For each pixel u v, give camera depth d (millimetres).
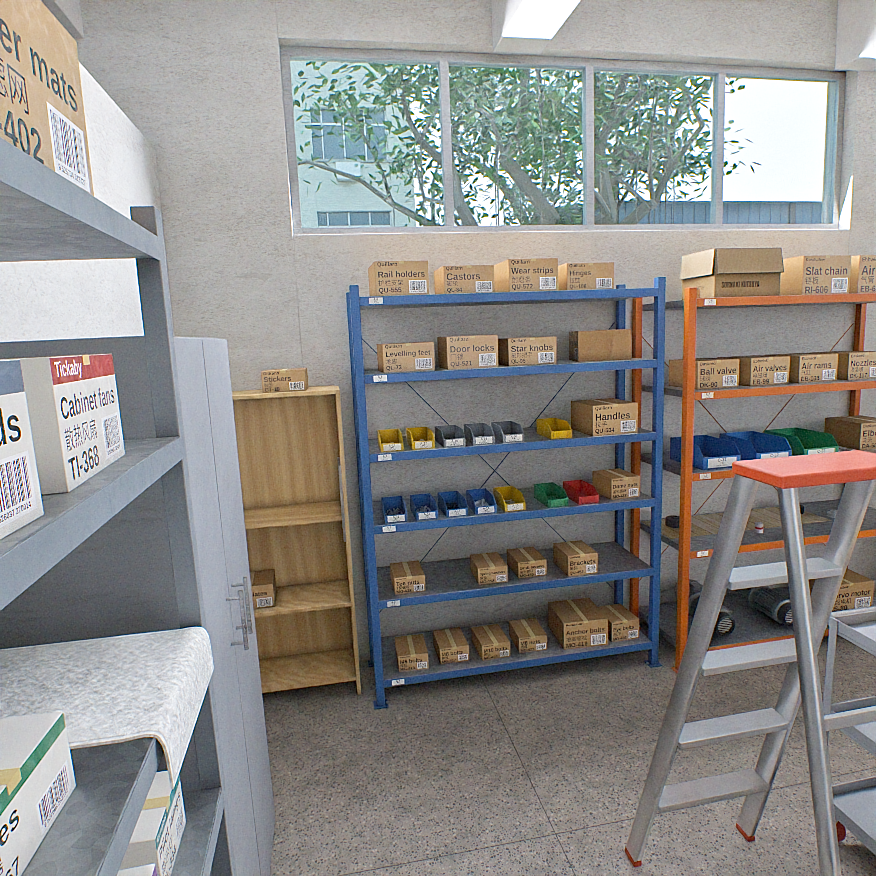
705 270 2982
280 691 3107
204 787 1170
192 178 2838
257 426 3056
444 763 2528
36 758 635
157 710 851
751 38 3227
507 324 3224
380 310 3091
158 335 1030
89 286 1879
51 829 650
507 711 2861
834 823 1222
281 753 2632
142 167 2560
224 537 1630
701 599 1581
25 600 1160
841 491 3782
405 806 2301
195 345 1438
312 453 3128
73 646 1052
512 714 2837
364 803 2325
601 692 2977
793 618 1296
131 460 846
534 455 3366
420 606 3380
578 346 2979
